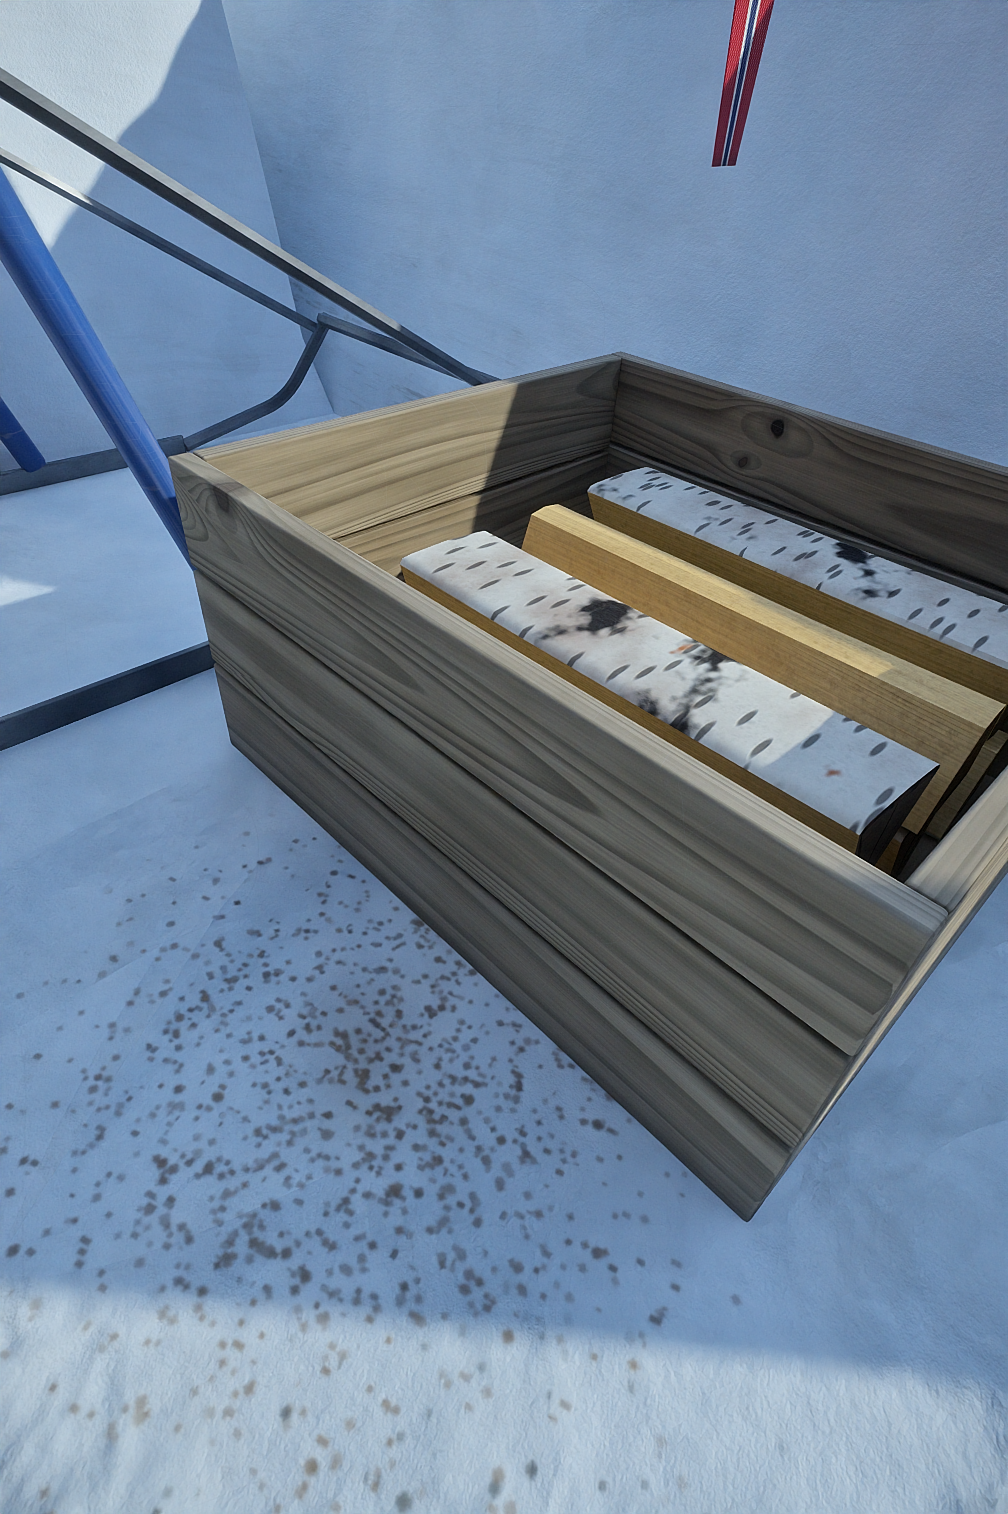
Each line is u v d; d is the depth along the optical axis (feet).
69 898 1.483
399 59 2.937
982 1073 1.324
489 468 1.920
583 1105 1.242
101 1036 1.285
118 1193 1.114
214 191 3.072
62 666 2.018
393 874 1.493
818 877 0.768
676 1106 1.129
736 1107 1.032
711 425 1.962
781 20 2.103
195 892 1.508
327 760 1.489
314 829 1.648
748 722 1.238
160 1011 1.323
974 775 1.595
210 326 3.191
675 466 2.110
